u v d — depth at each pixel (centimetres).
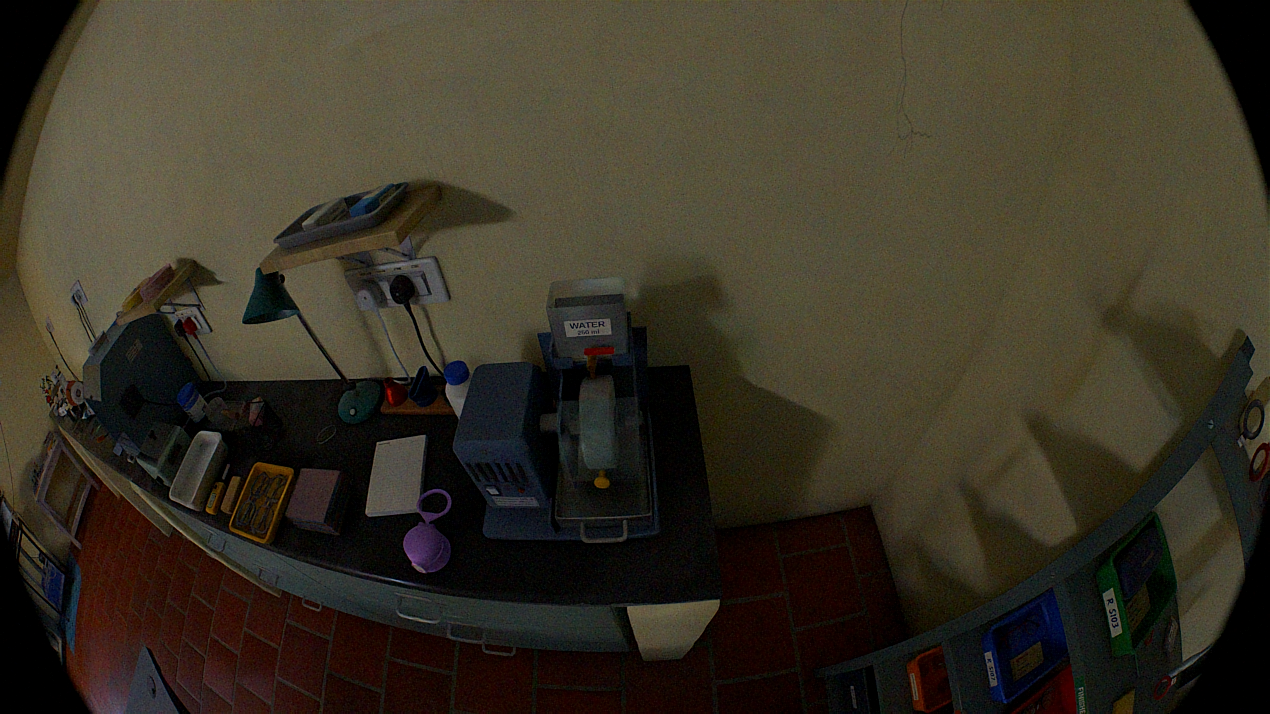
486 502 57.8
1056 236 48.6
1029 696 25.7
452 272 62.6
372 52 37.7
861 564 114.9
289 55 34.1
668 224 58.7
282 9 28.4
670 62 43.0
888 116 45.8
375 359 75.0
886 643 92.1
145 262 49.5
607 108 47.1
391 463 61.3
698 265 63.5
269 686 70.2
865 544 120.2
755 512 124.5
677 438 65.8
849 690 73.7
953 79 39.7
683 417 68.9
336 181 49.6
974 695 32.0
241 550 62.1
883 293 67.3
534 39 40.2
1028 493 56.9
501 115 46.7
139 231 43.6
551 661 99.4
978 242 58.8
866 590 107.6
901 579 103.3
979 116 42.8
